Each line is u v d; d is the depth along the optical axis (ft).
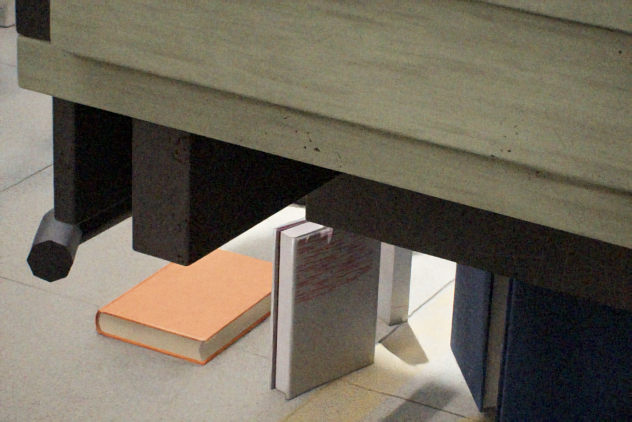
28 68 4.232
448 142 3.617
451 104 3.586
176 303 7.198
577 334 6.217
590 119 3.440
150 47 3.923
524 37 3.456
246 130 3.966
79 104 4.393
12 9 10.522
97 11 3.966
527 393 6.407
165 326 7.018
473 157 3.695
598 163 3.461
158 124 4.258
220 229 4.438
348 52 3.670
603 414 6.259
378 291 7.353
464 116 3.579
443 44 3.551
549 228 4.865
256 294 7.298
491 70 3.515
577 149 3.474
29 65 4.228
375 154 3.815
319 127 3.866
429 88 3.600
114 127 4.540
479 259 5.010
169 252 4.366
